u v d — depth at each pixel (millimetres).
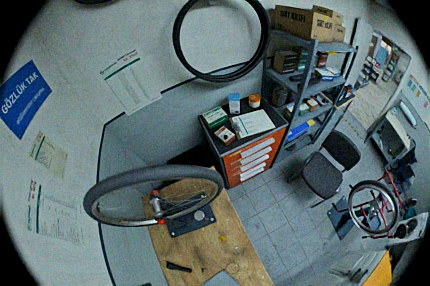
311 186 1209
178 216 729
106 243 409
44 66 211
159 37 575
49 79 274
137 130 1016
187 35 631
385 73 2431
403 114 744
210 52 779
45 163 246
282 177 1742
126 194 795
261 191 1696
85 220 365
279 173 1779
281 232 1372
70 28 226
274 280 1045
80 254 235
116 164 824
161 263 679
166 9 454
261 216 1528
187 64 646
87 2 167
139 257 560
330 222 1261
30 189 136
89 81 539
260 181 1769
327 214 1325
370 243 812
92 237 351
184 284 589
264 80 1101
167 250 731
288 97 1244
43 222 145
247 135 991
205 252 709
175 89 901
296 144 1821
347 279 480
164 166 324
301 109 1103
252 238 1402
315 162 1283
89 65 471
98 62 495
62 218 245
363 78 2659
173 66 761
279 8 519
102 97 667
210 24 618
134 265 480
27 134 158
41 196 181
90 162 560
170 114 1051
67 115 435
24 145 139
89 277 196
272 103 1290
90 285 170
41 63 181
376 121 1473
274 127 996
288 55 802
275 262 1180
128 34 475
